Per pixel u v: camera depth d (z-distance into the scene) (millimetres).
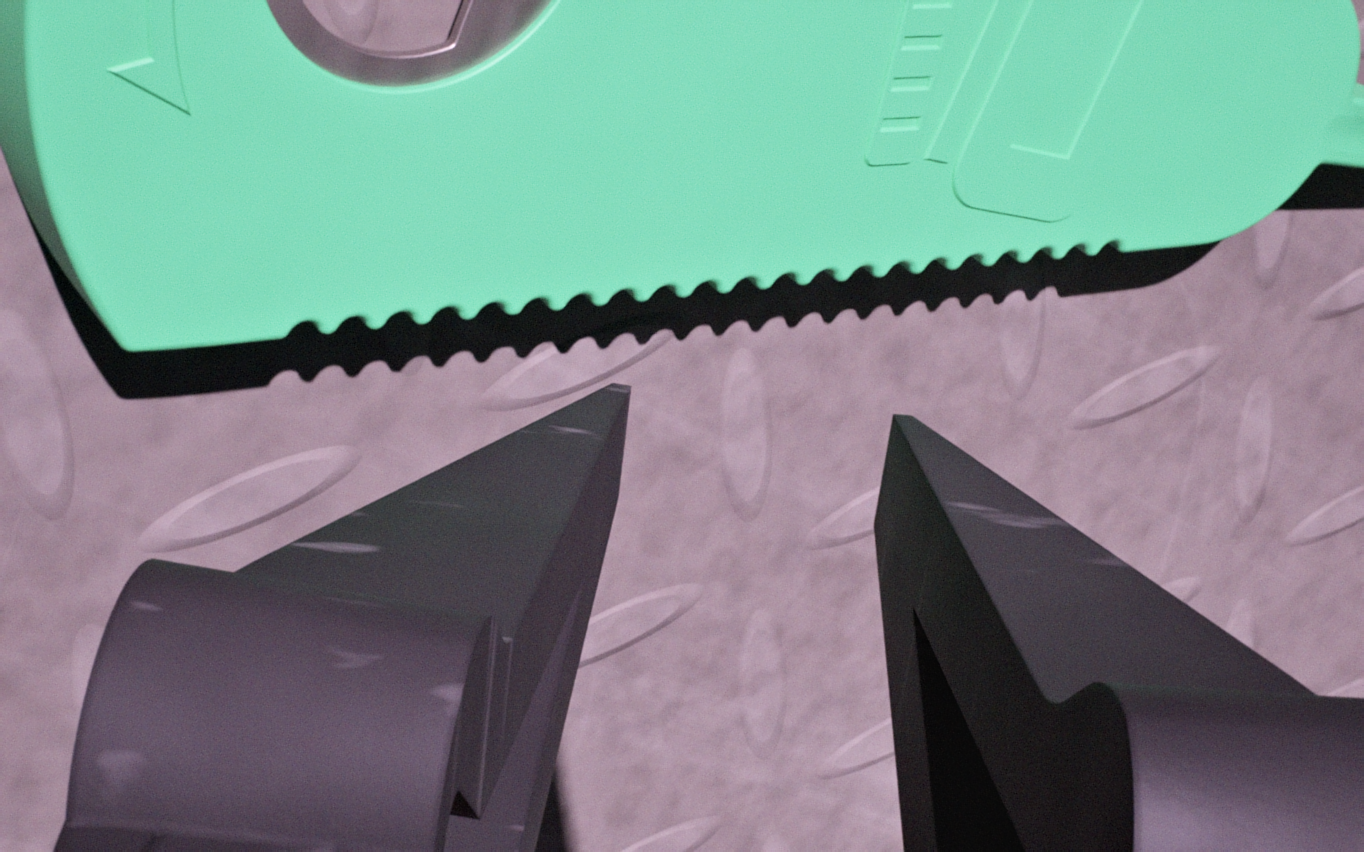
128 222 278
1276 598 452
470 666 146
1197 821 144
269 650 145
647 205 314
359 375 326
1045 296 383
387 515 180
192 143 278
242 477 324
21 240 292
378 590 167
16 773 329
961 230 343
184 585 148
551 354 340
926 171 335
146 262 282
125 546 320
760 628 388
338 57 283
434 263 302
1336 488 445
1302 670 468
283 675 144
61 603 320
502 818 188
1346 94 369
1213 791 145
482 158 298
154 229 280
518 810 188
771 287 354
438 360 331
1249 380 418
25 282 295
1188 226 366
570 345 341
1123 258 388
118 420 311
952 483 200
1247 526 437
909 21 320
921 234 340
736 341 356
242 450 322
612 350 345
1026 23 330
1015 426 394
